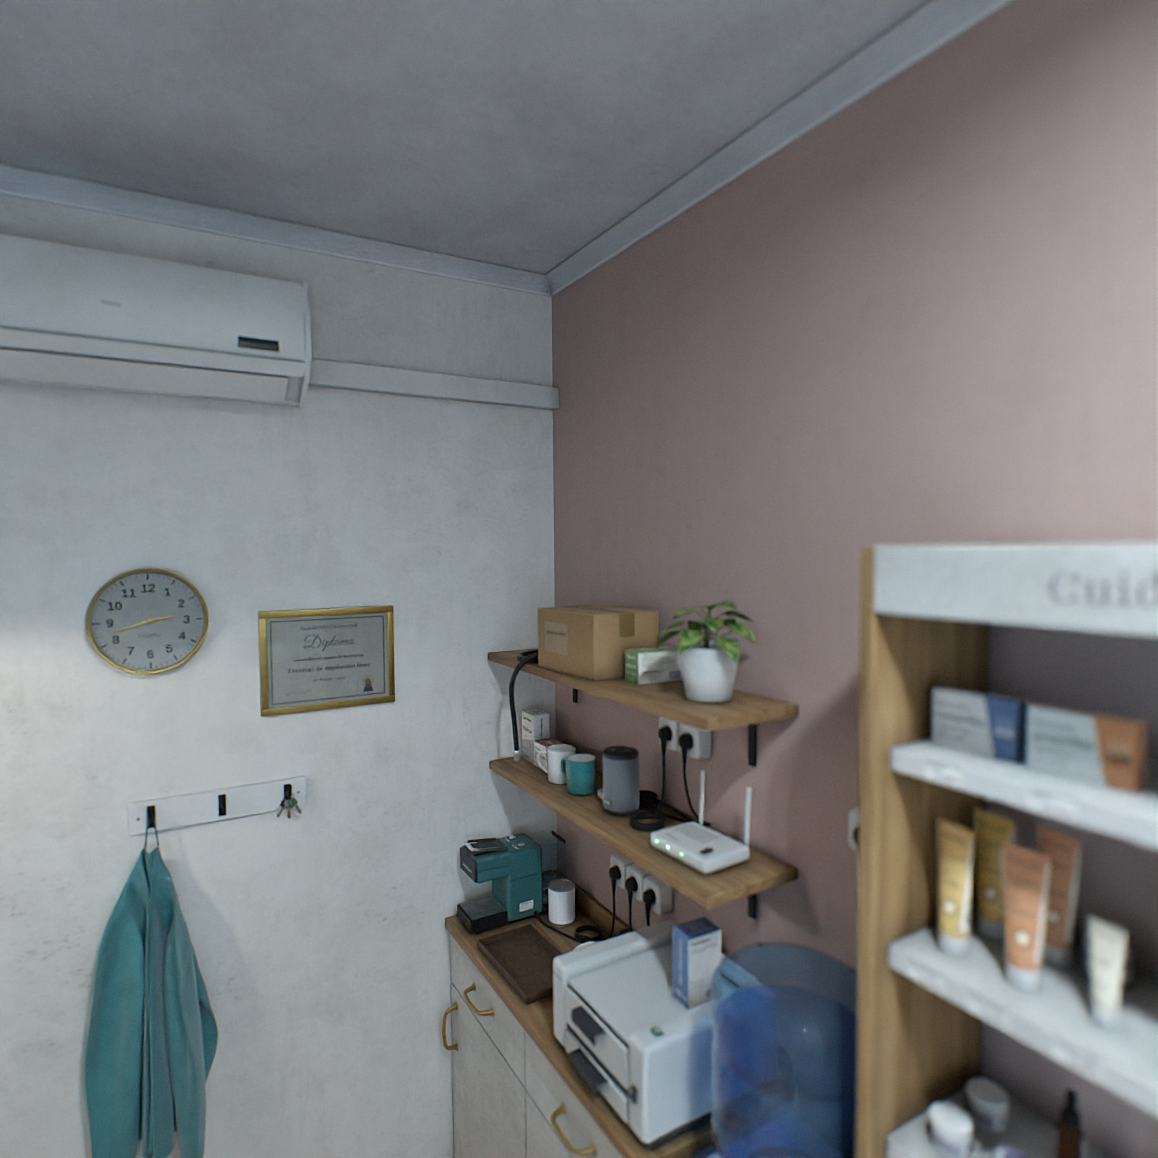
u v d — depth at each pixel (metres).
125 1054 1.717
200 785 1.876
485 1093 2.002
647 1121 1.338
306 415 1.976
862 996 1.017
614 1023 1.441
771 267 1.512
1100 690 0.989
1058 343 1.039
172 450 1.820
